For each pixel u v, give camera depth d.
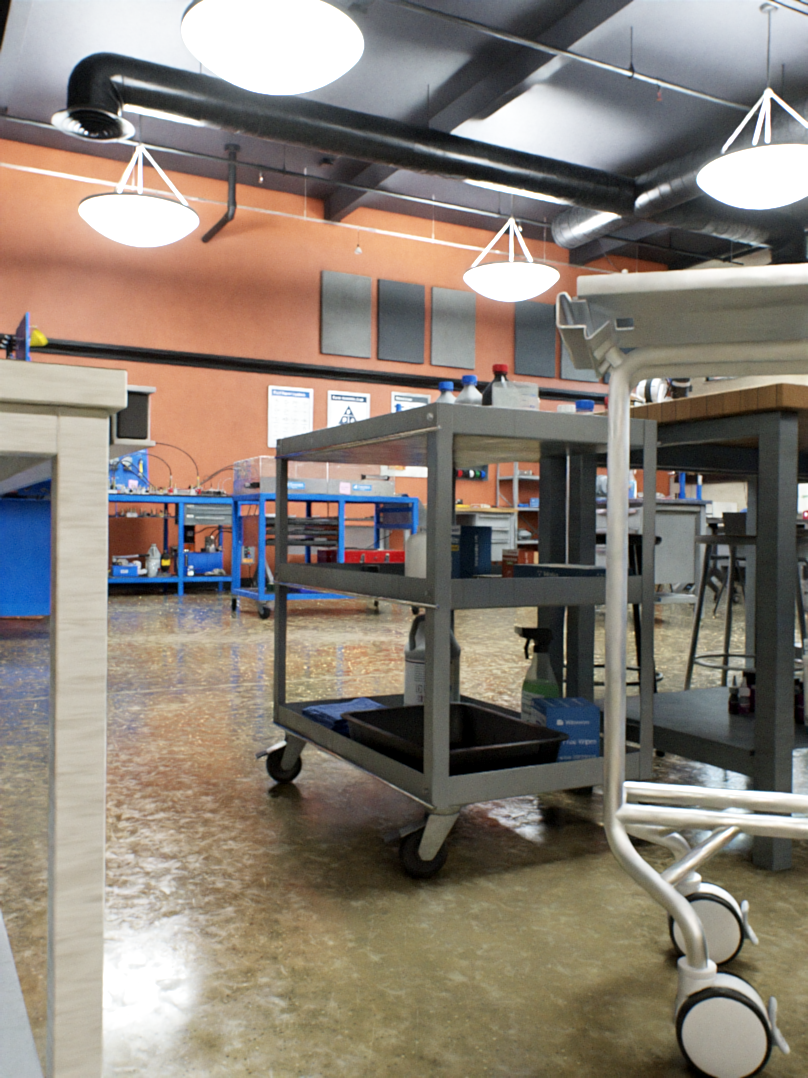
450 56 7.322
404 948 1.413
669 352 1.189
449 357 11.269
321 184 10.066
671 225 9.053
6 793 2.209
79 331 9.339
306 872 1.722
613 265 11.580
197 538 9.917
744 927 1.364
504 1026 1.194
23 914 1.521
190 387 9.864
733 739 1.902
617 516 1.206
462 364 11.355
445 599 1.659
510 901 1.597
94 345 9.324
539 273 9.025
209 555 9.163
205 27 4.635
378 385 10.888
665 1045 1.153
